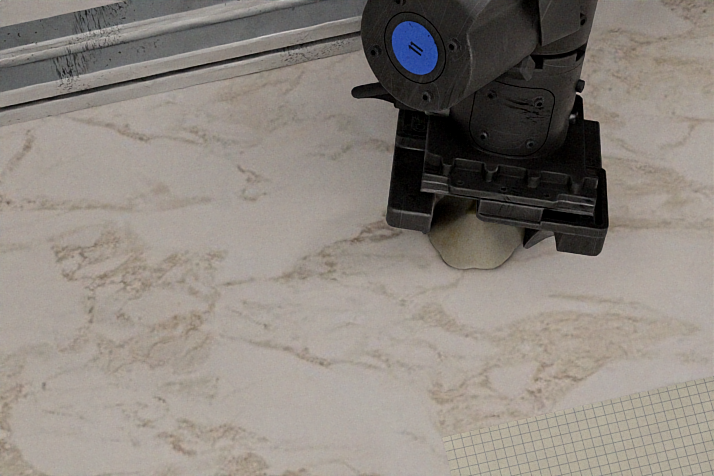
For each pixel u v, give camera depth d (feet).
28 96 3.023
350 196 3.064
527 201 2.577
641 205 3.050
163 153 3.097
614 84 3.126
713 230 3.032
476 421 2.928
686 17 3.167
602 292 2.999
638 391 2.940
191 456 2.917
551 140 2.625
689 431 2.915
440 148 2.617
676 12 3.171
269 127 3.110
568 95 2.589
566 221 2.603
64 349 2.981
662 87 3.123
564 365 2.957
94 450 2.923
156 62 3.014
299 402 2.944
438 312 2.992
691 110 3.107
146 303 3.006
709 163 3.073
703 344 2.965
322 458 2.912
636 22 3.166
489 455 2.908
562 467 2.899
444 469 2.902
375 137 3.100
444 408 2.936
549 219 2.602
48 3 3.198
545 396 2.940
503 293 3.001
